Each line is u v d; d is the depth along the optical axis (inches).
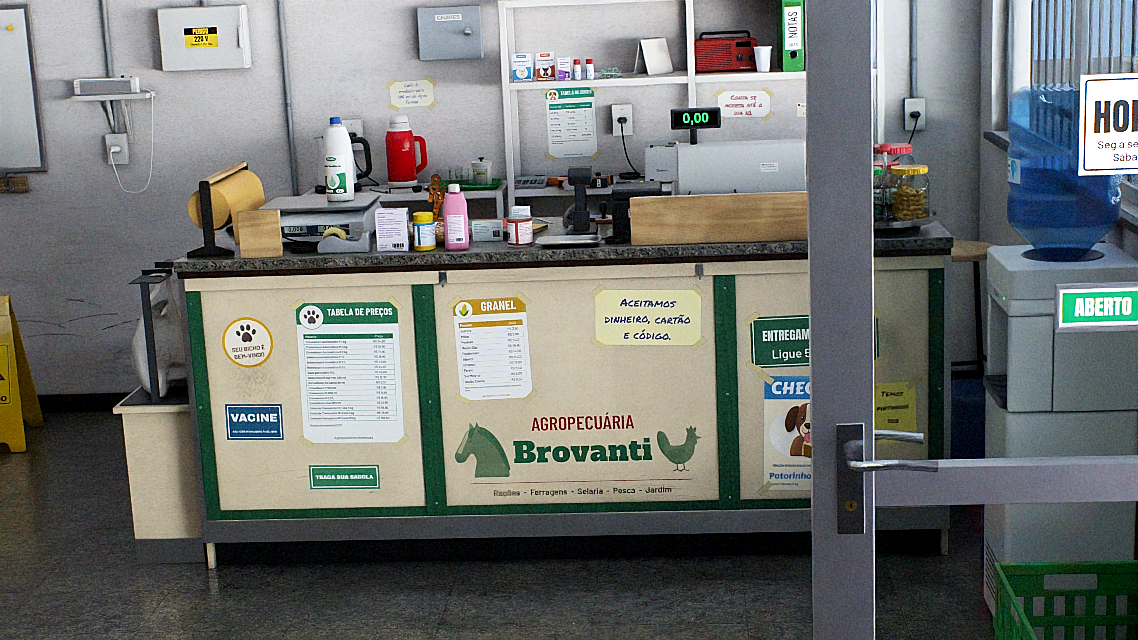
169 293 198.82
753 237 185.03
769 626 174.90
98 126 262.60
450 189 187.34
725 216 184.72
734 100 255.20
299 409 193.26
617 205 191.30
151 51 259.46
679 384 189.64
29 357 271.69
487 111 258.08
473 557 197.71
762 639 171.72
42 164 263.88
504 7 242.02
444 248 189.88
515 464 193.00
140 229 265.79
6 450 252.39
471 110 258.21
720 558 194.86
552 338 189.44
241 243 188.99
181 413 197.22
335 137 196.31
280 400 193.17
